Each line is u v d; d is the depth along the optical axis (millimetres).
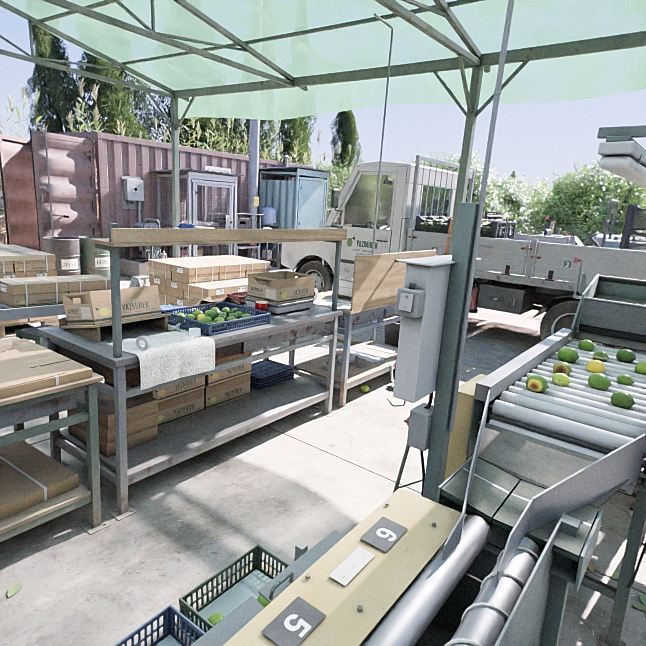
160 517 2553
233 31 5294
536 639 1311
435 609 1084
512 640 1042
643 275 5213
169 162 10220
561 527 1294
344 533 2519
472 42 4546
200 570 2217
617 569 2420
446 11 4089
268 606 1043
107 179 9287
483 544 1291
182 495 2745
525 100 4829
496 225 6062
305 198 11761
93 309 2597
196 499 2717
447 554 1179
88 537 2384
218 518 2571
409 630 1011
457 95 5232
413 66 5148
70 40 6218
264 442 3388
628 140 1482
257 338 3213
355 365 4447
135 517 2543
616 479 1476
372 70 5430
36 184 8299
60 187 8667
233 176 10501
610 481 1459
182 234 2491
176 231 2460
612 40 4124
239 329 3010
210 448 2963
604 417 1754
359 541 1241
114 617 1960
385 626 1006
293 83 6088
